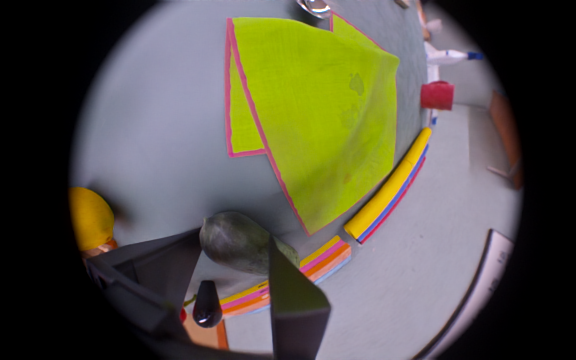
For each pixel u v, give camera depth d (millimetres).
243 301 175
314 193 140
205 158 75
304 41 55
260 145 89
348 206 194
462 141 323
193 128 61
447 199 255
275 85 72
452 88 102
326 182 141
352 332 151
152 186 58
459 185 243
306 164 116
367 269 280
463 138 326
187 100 51
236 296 188
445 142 405
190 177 74
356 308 203
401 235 296
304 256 217
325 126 102
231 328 227
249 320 253
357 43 59
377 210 198
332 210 175
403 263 231
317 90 86
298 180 121
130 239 52
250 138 83
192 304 150
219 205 95
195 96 52
